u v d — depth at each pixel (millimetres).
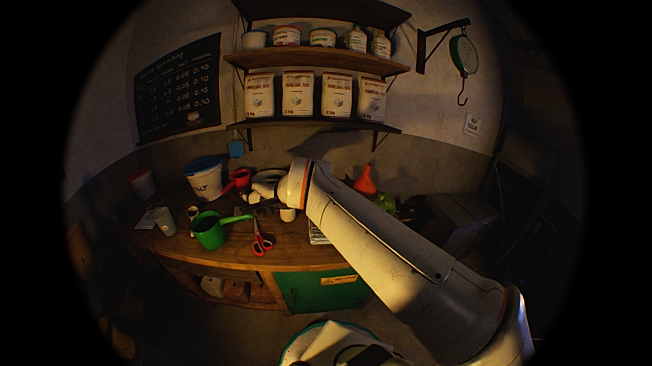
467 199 1061
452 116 825
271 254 478
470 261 1228
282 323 838
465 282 63
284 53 426
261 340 692
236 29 419
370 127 605
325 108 624
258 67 571
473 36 405
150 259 716
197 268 463
